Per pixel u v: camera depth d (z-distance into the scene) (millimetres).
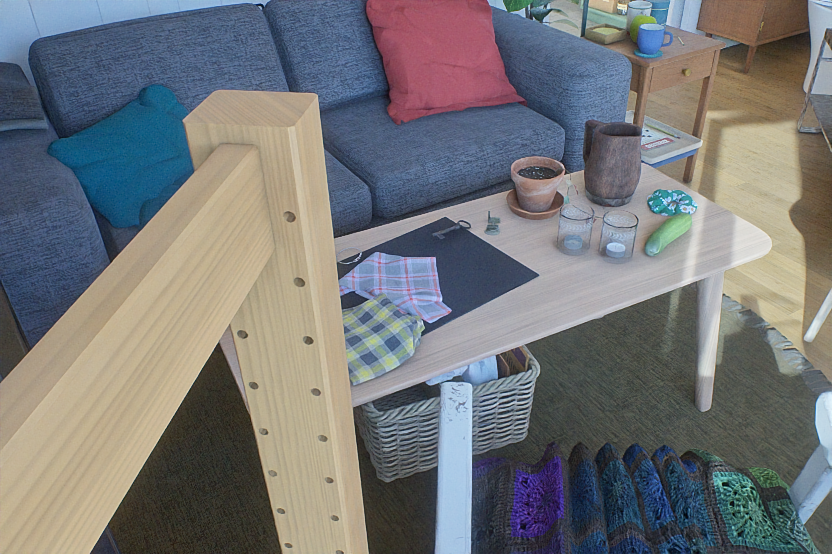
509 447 1750
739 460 1699
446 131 2261
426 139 2224
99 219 1912
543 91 2387
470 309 1392
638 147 1630
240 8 2291
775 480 1123
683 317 2142
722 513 1092
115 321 183
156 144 1982
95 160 1851
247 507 1627
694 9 3865
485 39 2459
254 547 1542
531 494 1116
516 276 1479
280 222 286
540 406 1860
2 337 222
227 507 1628
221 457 1749
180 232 216
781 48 4122
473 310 1396
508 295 1432
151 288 199
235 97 287
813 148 3055
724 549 1057
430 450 1663
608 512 1083
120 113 1993
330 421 350
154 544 1555
